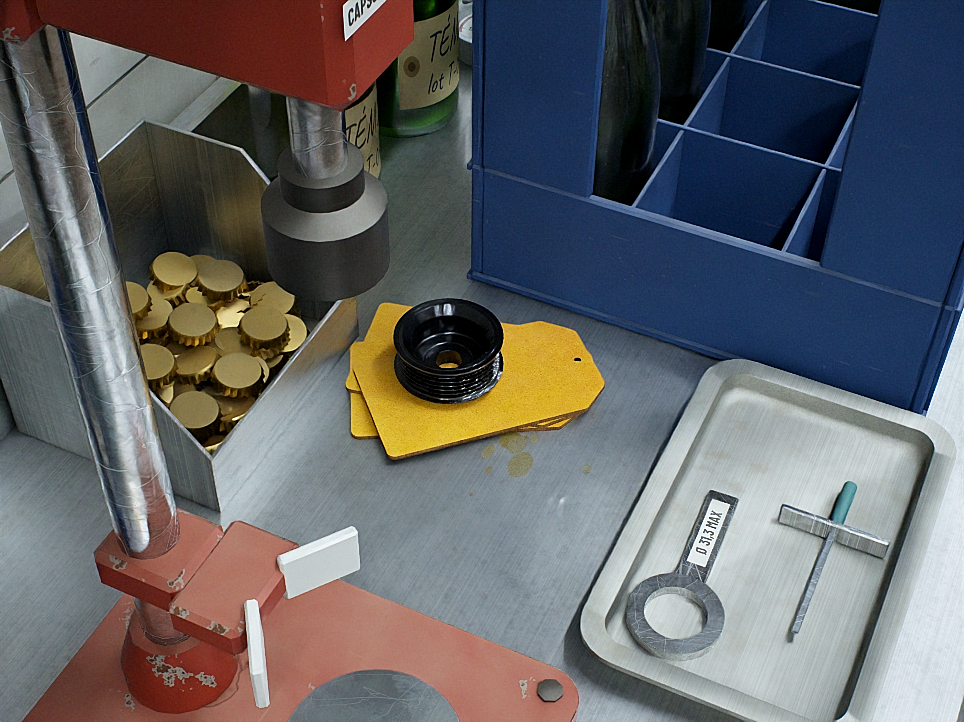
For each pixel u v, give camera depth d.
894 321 0.859
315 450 0.884
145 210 0.941
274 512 0.849
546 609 0.802
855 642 0.784
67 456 0.878
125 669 0.736
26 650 0.779
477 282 0.996
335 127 0.445
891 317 0.858
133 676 0.730
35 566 0.819
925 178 0.785
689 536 0.835
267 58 0.409
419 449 0.874
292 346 0.911
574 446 0.889
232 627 0.646
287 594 0.682
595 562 0.826
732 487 0.861
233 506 0.852
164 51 0.425
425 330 0.919
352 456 0.881
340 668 0.757
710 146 0.967
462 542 0.835
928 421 0.877
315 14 0.390
